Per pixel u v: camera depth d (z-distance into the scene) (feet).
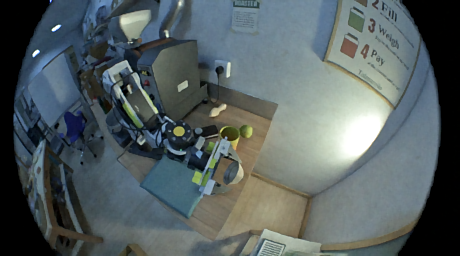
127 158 1.631
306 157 2.582
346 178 2.168
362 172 1.648
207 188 1.015
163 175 1.521
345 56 1.050
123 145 1.720
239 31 1.651
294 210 3.364
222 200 1.378
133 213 2.898
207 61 2.318
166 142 0.982
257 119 2.428
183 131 0.918
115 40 2.694
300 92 1.815
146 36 2.549
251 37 1.642
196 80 2.213
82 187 2.765
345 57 1.058
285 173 3.366
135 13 1.036
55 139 3.048
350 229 1.104
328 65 1.305
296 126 2.252
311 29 1.131
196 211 1.256
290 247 1.601
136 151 1.693
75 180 2.798
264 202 3.651
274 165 3.379
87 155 3.958
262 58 1.792
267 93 2.156
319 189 3.038
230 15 1.521
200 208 1.287
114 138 1.868
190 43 1.658
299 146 2.505
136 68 1.655
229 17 1.552
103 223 2.186
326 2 0.746
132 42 1.377
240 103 2.555
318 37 1.148
